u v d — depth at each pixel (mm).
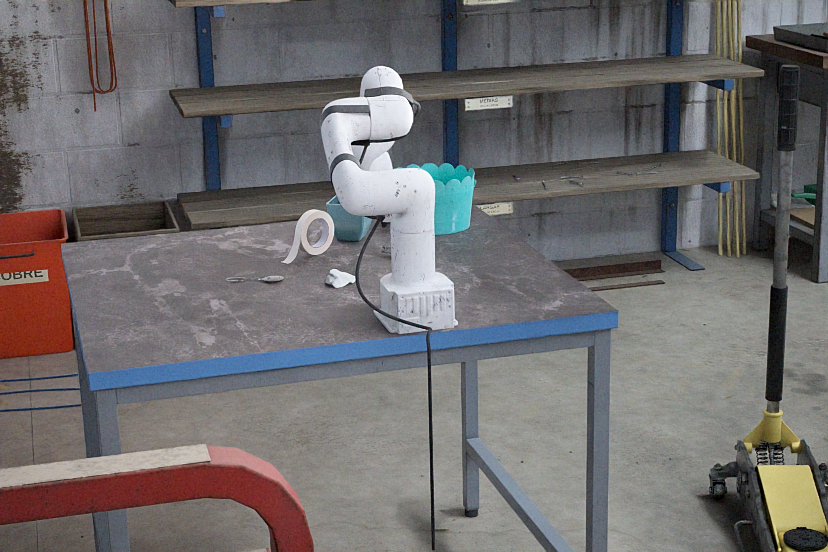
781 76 3484
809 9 5860
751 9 5795
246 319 2752
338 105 2739
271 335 2661
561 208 5825
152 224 5345
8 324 4909
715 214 6008
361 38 5428
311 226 3383
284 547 1705
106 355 2581
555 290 2875
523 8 5556
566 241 5870
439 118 5594
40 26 5125
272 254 3168
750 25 5813
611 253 5937
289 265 3085
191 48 5280
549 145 5738
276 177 5492
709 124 5889
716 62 5527
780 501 3499
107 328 2721
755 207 5933
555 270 3003
